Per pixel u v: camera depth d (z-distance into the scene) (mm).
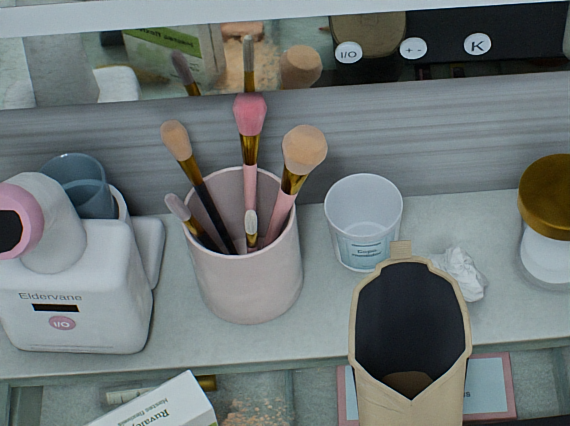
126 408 821
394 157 1013
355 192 1007
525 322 977
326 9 820
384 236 965
